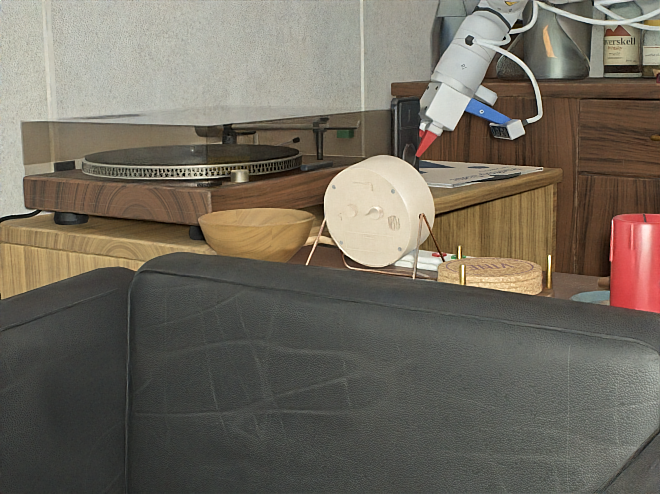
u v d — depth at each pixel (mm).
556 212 2141
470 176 1884
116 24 1663
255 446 917
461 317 808
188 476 969
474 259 1008
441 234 2202
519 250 2105
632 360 724
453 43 1683
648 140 1988
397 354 830
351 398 856
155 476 996
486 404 787
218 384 940
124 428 1045
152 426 995
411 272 1097
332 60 2143
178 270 984
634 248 862
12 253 1463
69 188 1397
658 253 858
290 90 2040
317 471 879
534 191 2067
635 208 2023
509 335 779
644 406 720
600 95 2026
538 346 764
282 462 901
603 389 735
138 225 1436
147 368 995
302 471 889
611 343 737
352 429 857
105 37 1647
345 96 2192
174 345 971
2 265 1480
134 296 1004
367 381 847
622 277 873
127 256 1332
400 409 831
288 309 895
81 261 1383
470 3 2592
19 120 1527
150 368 993
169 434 982
